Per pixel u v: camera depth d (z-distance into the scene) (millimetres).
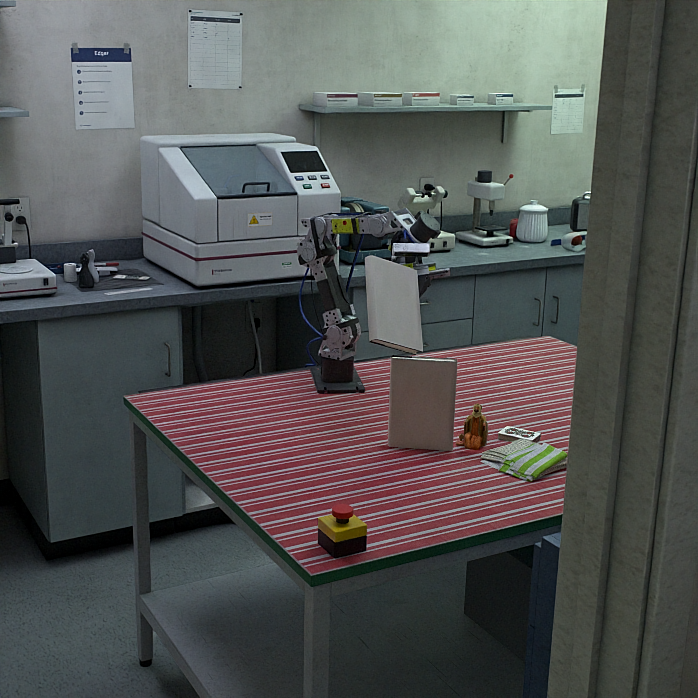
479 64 4497
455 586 2958
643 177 956
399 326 2467
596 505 1054
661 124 937
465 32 4422
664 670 1054
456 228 4630
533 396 2823
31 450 3513
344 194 4332
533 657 1833
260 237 3514
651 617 1030
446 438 2421
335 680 2509
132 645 3048
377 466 2330
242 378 2927
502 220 4745
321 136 4213
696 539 1027
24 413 3543
